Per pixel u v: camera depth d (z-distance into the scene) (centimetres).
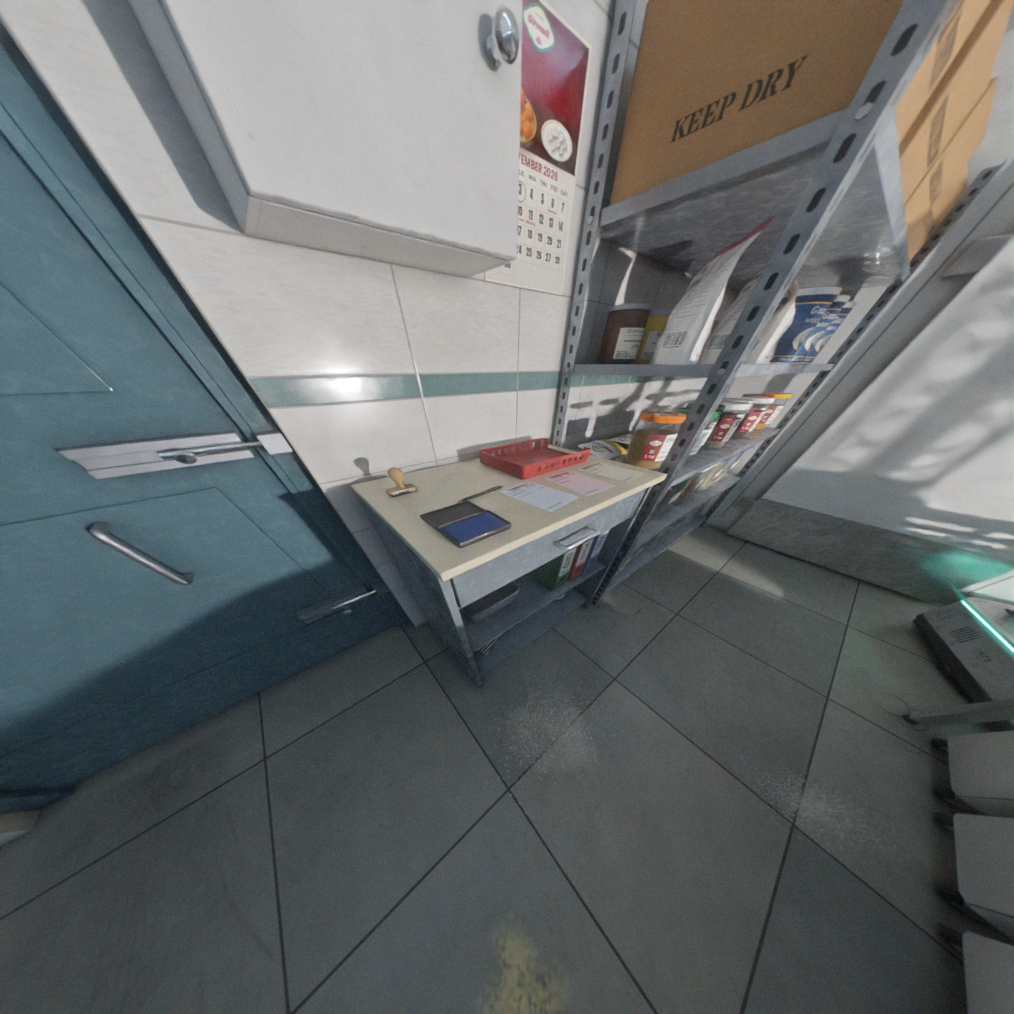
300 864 65.2
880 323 109.2
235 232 34.6
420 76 27.8
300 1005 50.9
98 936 57.0
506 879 63.3
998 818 61.6
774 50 36.1
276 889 62.1
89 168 29.5
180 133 29.0
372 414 57.4
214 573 63.8
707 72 40.2
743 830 69.9
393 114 28.2
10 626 48.8
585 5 40.2
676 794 75.7
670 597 139.4
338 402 52.5
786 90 37.0
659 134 46.3
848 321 114.3
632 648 114.5
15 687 54.7
